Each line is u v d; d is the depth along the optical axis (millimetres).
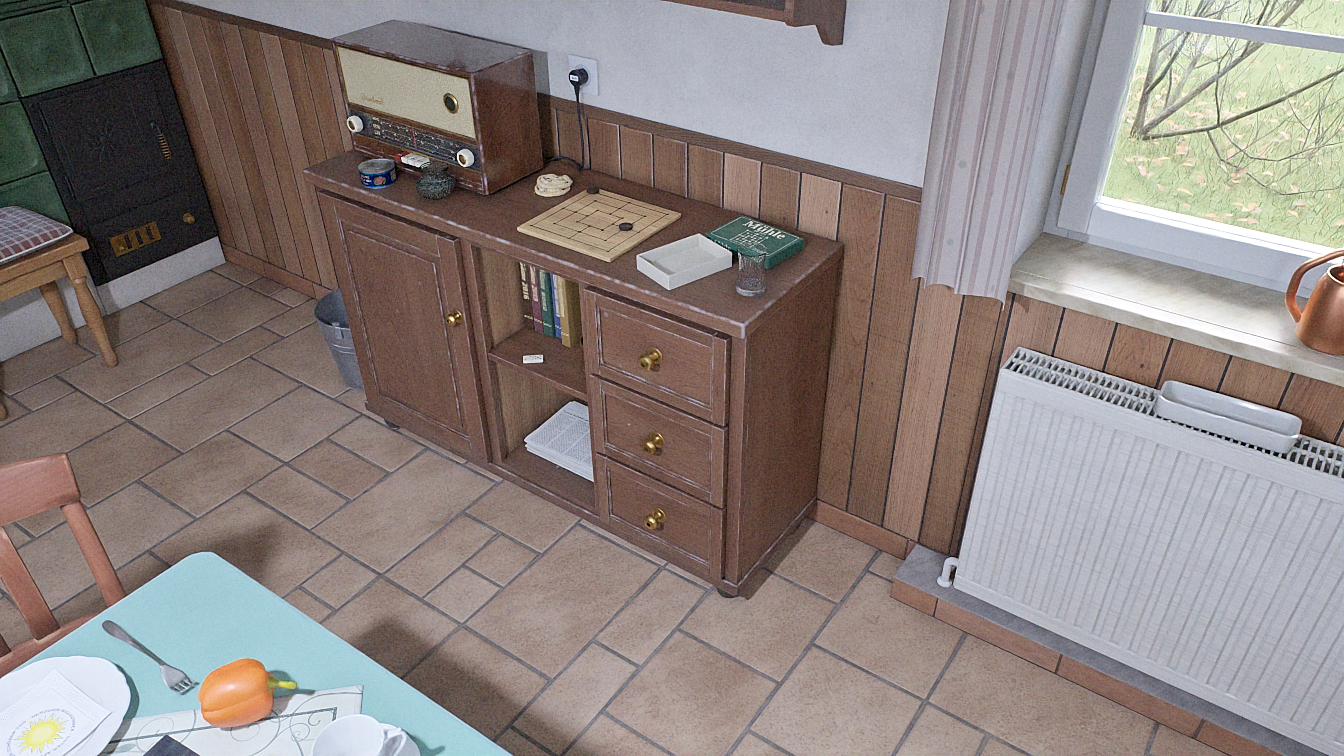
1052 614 2128
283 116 3138
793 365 2149
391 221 2368
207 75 3277
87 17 3128
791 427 2261
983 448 2026
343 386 3137
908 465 2336
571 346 2463
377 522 2628
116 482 2771
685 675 2214
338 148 3050
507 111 2277
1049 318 1946
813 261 2063
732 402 2018
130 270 3503
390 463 2825
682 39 2136
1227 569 1837
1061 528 2007
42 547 2567
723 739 2081
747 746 2066
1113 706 2139
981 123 1749
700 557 2310
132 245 3461
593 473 2424
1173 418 1767
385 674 1305
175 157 3485
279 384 3149
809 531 2583
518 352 2449
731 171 2222
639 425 2206
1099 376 1899
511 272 2438
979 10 1649
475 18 2460
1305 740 1917
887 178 2010
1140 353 1873
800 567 2479
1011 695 2164
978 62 1699
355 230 2489
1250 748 2001
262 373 3200
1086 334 1917
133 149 3357
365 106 2426
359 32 2408
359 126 2450
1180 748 2056
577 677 2213
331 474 2789
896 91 1909
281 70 3026
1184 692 2077
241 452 2873
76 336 3359
